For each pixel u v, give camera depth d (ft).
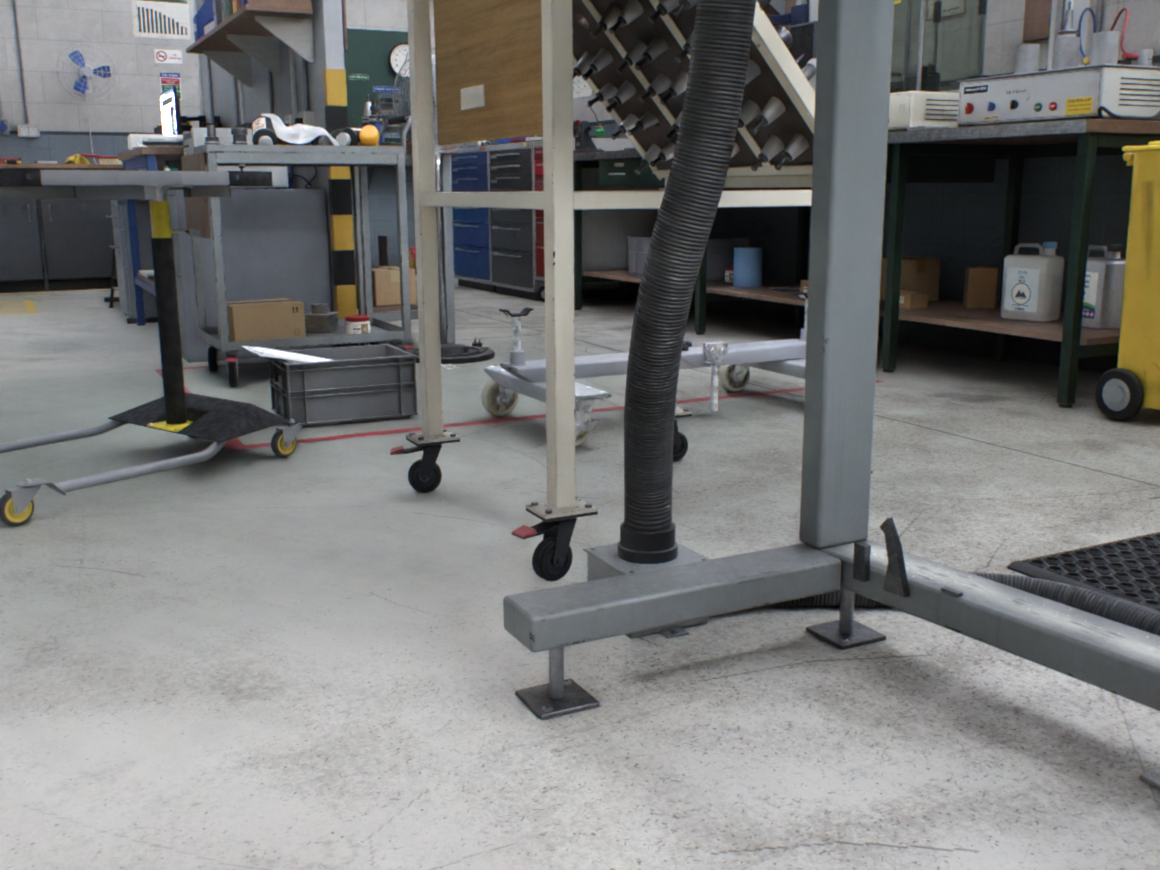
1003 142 13.726
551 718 5.057
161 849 4.070
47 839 4.138
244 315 14.134
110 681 5.470
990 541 7.532
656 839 4.112
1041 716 5.044
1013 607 4.978
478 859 3.996
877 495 8.673
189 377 14.395
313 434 10.980
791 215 19.464
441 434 8.744
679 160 5.031
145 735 4.925
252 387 13.631
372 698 5.268
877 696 5.253
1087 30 13.939
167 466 8.888
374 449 10.327
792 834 4.138
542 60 6.289
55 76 27.605
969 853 4.012
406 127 14.267
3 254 26.381
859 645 5.824
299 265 16.062
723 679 5.446
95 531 7.890
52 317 21.409
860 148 5.429
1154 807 4.301
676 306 5.245
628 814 4.277
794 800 4.367
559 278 6.450
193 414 10.021
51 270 26.896
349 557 7.294
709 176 5.003
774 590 5.479
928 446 10.296
